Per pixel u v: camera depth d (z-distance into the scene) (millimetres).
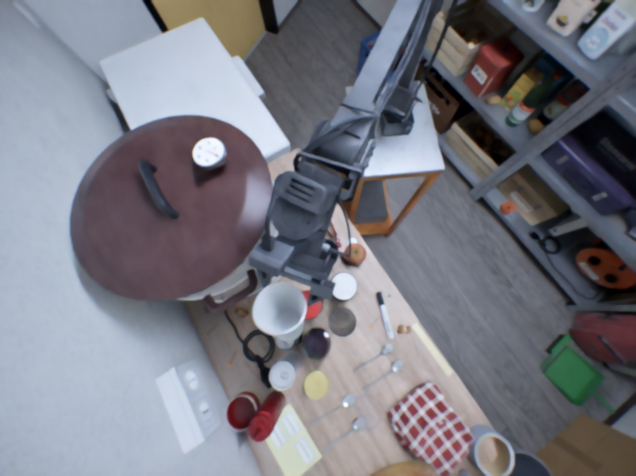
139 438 421
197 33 1125
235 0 1863
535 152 1245
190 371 568
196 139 467
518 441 1388
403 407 677
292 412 699
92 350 432
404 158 882
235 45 2044
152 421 461
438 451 646
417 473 612
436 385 683
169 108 1011
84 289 485
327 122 332
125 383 454
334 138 322
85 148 766
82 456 337
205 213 423
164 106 1014
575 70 958
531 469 1208
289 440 681
